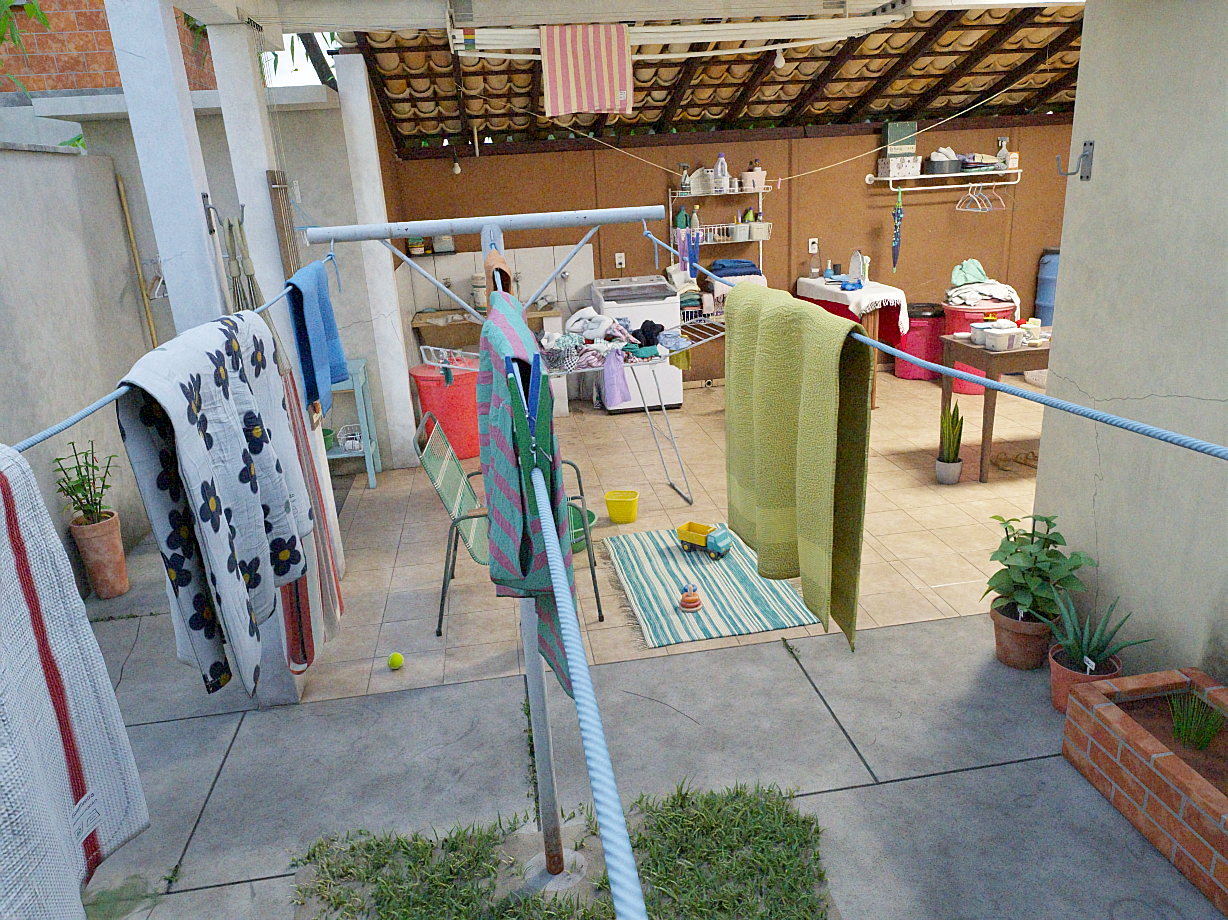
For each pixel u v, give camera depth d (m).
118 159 5.113
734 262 7.278
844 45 5.867
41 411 4.040
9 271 3.888
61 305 4.330
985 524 4.518
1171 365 2.722
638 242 7.186
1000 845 2.425
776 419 1.038
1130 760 2.445
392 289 5.583
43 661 0.555
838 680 3.241
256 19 3.547
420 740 3.035
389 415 5.833
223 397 0.894
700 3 4.491
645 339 4.838
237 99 3.579
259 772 2.916
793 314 0.967
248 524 0.934
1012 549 3.149
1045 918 2.185
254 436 0.995
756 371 1.040
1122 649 3.081
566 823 2.606
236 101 3.581
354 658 3.589
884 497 4.955
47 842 0.503
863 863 2.392
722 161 6.862
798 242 7.392
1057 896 2.248
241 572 0.938
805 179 7.235
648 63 5.914
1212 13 2.436
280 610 3.094
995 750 2.811
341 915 2.309
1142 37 2.699
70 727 0.580
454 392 5.879
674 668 3.383
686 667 3.385
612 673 3.374
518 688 3.311
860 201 7.363
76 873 0.590
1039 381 7.020
